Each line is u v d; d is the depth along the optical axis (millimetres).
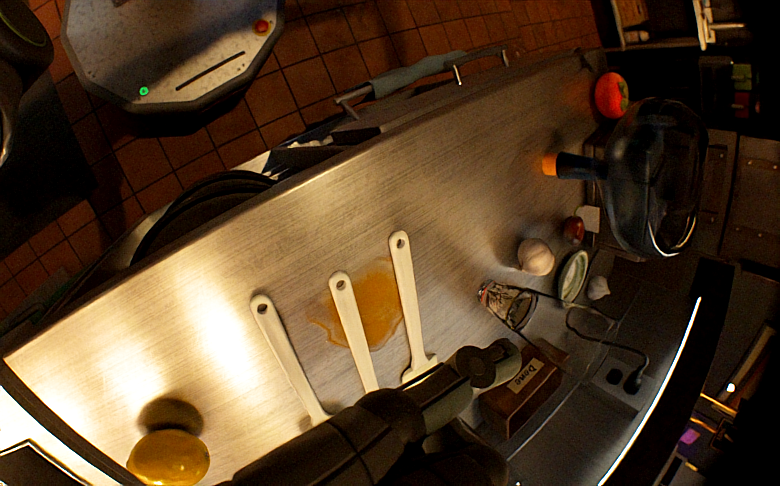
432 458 63
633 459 185
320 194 227
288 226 223
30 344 157
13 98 119
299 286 237
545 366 363
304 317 245
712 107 1062
